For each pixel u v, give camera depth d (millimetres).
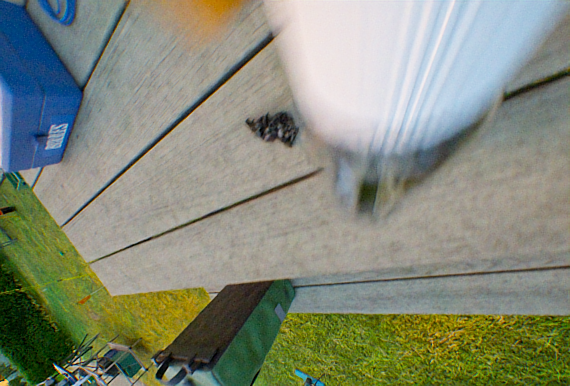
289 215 295
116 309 3347
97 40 317
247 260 372
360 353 1413
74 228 666
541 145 166
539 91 156
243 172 299
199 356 535
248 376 535
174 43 265
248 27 222
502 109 167
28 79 324
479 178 190
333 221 270
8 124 352
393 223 239
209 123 291
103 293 3327
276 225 312
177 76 283
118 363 3409
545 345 914
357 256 275
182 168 349
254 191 304
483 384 1105
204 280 459
